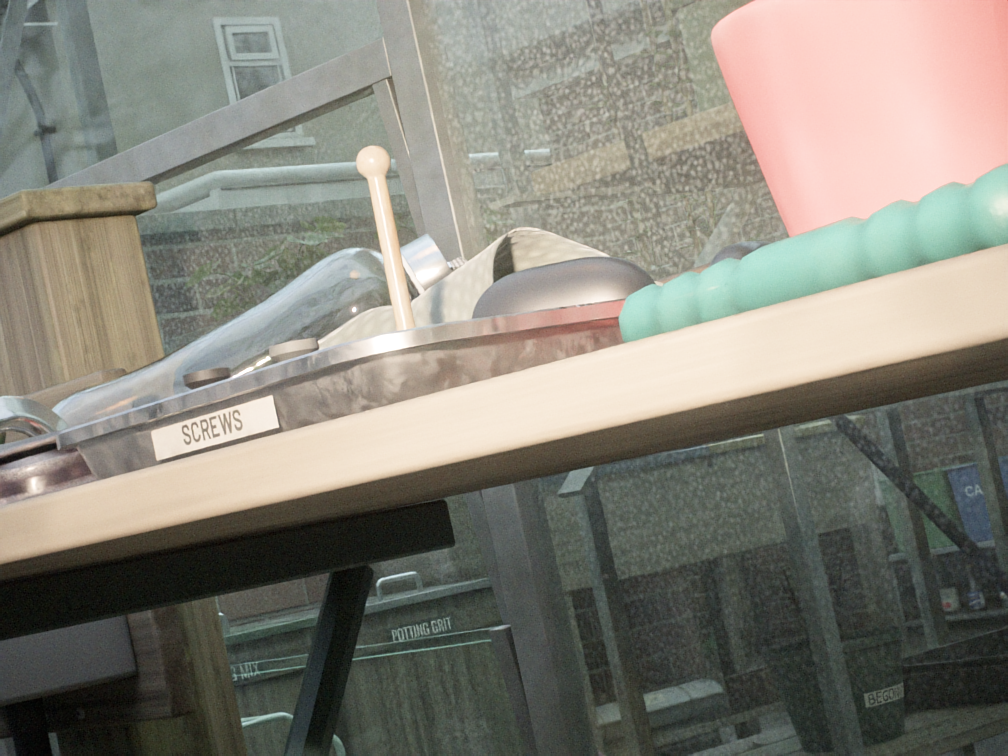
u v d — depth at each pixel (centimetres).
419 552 128.9
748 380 50.7
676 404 52.3
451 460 58.0
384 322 98.0
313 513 95.6
